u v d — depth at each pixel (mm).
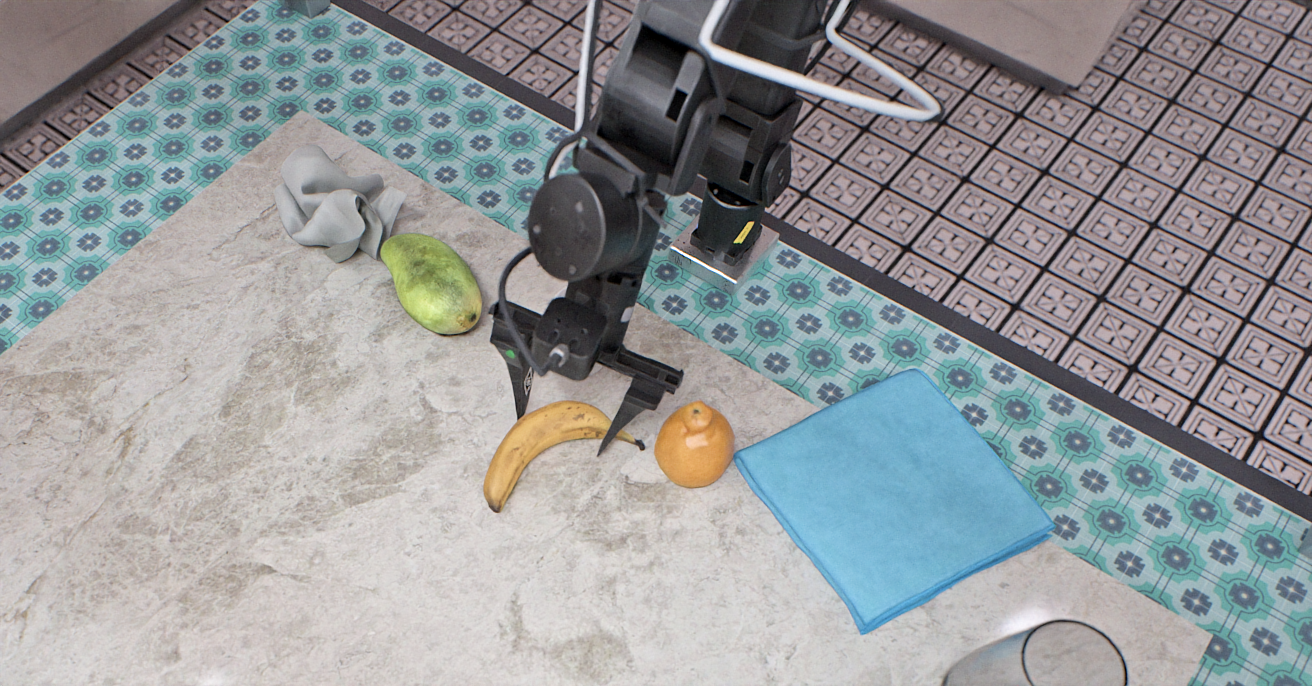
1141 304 1774
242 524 665
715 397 703
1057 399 701
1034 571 641
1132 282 1795
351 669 619
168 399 710
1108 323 1757
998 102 1998
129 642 630
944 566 626
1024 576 640
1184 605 632
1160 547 650
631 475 677
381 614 635
